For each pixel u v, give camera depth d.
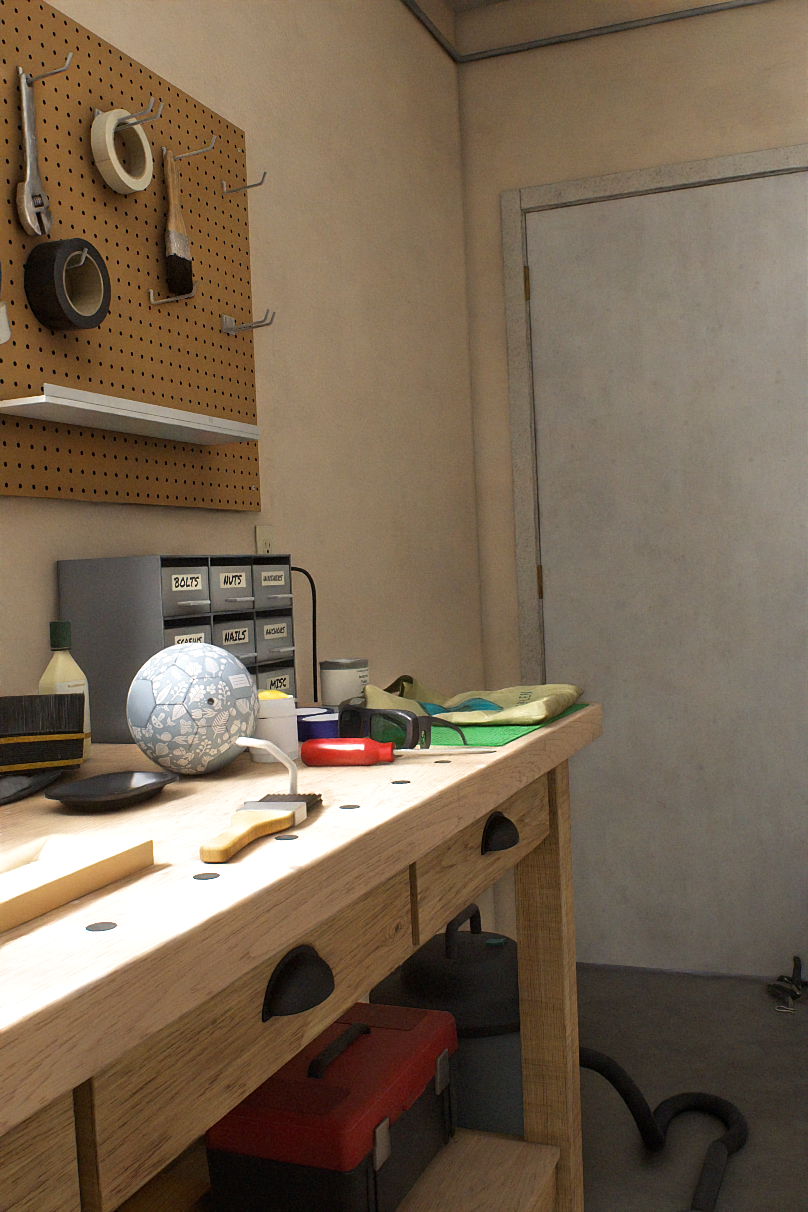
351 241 2.479
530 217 3.124
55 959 0.638
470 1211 1.506
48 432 1.503
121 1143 0.707
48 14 1.521
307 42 2.309
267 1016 0.878
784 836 2.935
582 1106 2.319
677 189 2.982
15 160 1.455
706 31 2.934
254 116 2.095
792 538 2.904
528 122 3.116
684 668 3.015
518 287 3.131
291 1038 0.916
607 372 3.062
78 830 0.977
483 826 1.376
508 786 1.284
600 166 3.049
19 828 0.995
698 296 2.968
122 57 1.676
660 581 3.030
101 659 1.510
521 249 3.125
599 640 3.096
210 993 0.705
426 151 2.931
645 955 3.078
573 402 3.099
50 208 1.518
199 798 1.101
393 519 2.645
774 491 2.916
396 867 0.982
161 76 1.814
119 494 1.642
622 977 3.045
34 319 1.483
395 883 1.123
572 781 3.136
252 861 0.846
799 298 2.876
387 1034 1.663
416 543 2.773
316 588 2.269
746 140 2.908
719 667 2.982
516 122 3.129
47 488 1.498
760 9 2.882
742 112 2.909
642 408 3.032
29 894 0.715
